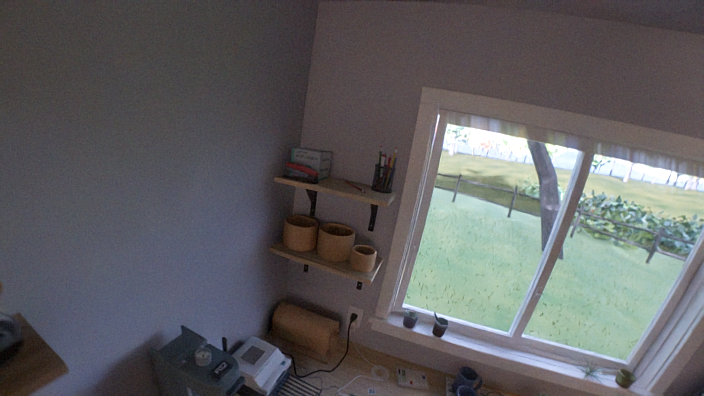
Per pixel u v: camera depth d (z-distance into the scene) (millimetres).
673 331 814
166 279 654
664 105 673
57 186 382
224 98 703
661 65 652
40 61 318
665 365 808
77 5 338
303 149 1031
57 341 416
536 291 998
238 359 940
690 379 785
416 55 931
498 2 763
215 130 705
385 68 983
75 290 438
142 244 568
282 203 1163
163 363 568
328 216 1217
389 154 1057
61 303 416
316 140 1154
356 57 1011
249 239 988
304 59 1030
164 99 536
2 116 294
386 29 944
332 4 989
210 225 776
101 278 485
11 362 274
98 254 472
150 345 633
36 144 341
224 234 847
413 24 906
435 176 1059
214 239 806
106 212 473
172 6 483
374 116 1043
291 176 1019
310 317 1216
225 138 750
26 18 288
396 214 1103
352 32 991
